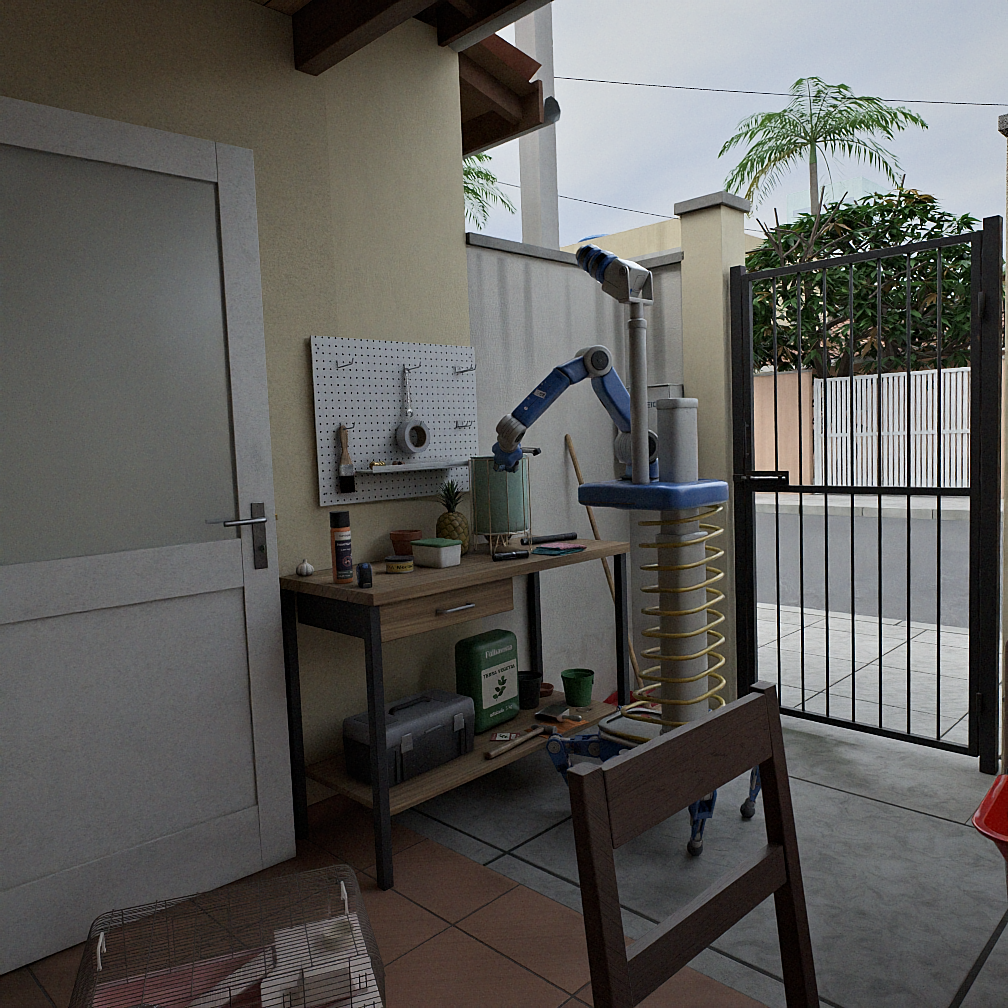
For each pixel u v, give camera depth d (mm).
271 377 2522
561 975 1893
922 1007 1746
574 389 3566
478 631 3188
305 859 2471
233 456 2319
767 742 1101
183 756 2247
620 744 2585
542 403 2448
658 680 2477
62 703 2041
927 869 2282
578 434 3594
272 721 2408
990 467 2793
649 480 2557
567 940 2024
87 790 2086
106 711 2111
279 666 2417
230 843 2335
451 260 3037
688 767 975
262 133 2478
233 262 2285
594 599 3707
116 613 2119
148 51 2231
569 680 3077
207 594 2277
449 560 2607
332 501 2666
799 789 2817
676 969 929
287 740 2442
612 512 3787
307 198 2595
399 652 2910
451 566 2622
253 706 2367
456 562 2629
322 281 2643
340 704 2736
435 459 2977
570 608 3587
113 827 2131
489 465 2826
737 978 1860
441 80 2979
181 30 2294
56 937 2041
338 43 2394
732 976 1867
